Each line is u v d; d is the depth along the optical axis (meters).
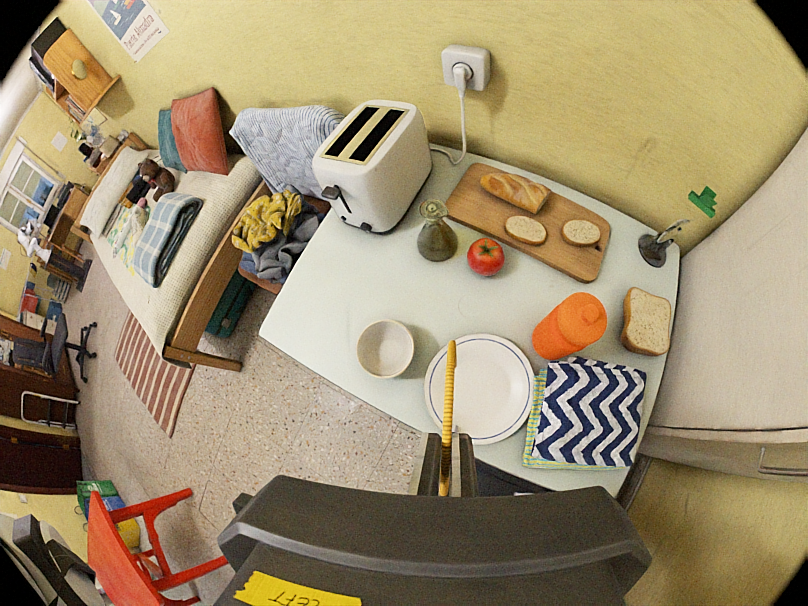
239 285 1.377
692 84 0.185
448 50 0.371
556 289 0.511
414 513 0.059
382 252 0.591
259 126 0.703
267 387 1.342
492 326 0.514
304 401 1.293
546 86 0.380
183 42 0.454
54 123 1.091
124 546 0.516
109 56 0.427
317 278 0.600
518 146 0.559
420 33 0.376
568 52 0.290
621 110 0.332
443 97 0.521
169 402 1.419
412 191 0.575
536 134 0.501
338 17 0.375
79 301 2.119
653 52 0.191
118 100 0.867
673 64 0.183
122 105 0.930
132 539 1.093
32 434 0.865
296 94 0.665
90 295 2.045
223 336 1.406
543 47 0.306
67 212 1.895
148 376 1.512
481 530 0.052
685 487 0.576
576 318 0.331
